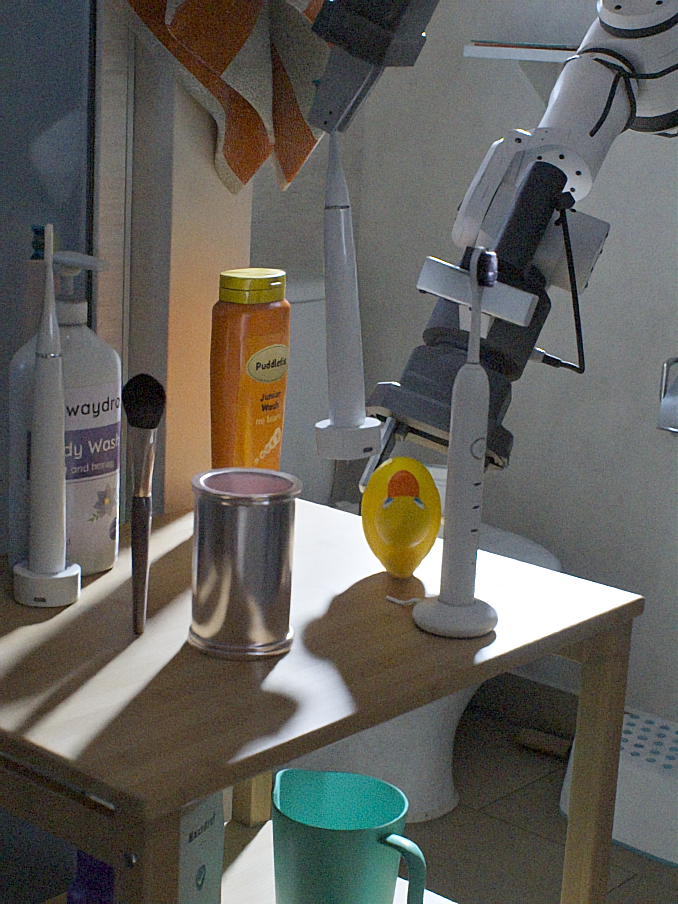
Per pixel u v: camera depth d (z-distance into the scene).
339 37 1.149
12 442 1.284
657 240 2.807
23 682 1.103
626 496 2.921
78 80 1.516
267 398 1.445
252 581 1.148
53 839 1.709
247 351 1.419
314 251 3.135
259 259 3.029
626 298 2.862
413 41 1.205
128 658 1.154
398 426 1.387
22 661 1.139
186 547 1.404
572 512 2.999
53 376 1.217
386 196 3.164
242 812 1.633
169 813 0.974
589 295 2.909
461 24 2.996
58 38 1.525
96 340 1.290
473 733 3.094
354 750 2.739
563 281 1.424
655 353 2.842
